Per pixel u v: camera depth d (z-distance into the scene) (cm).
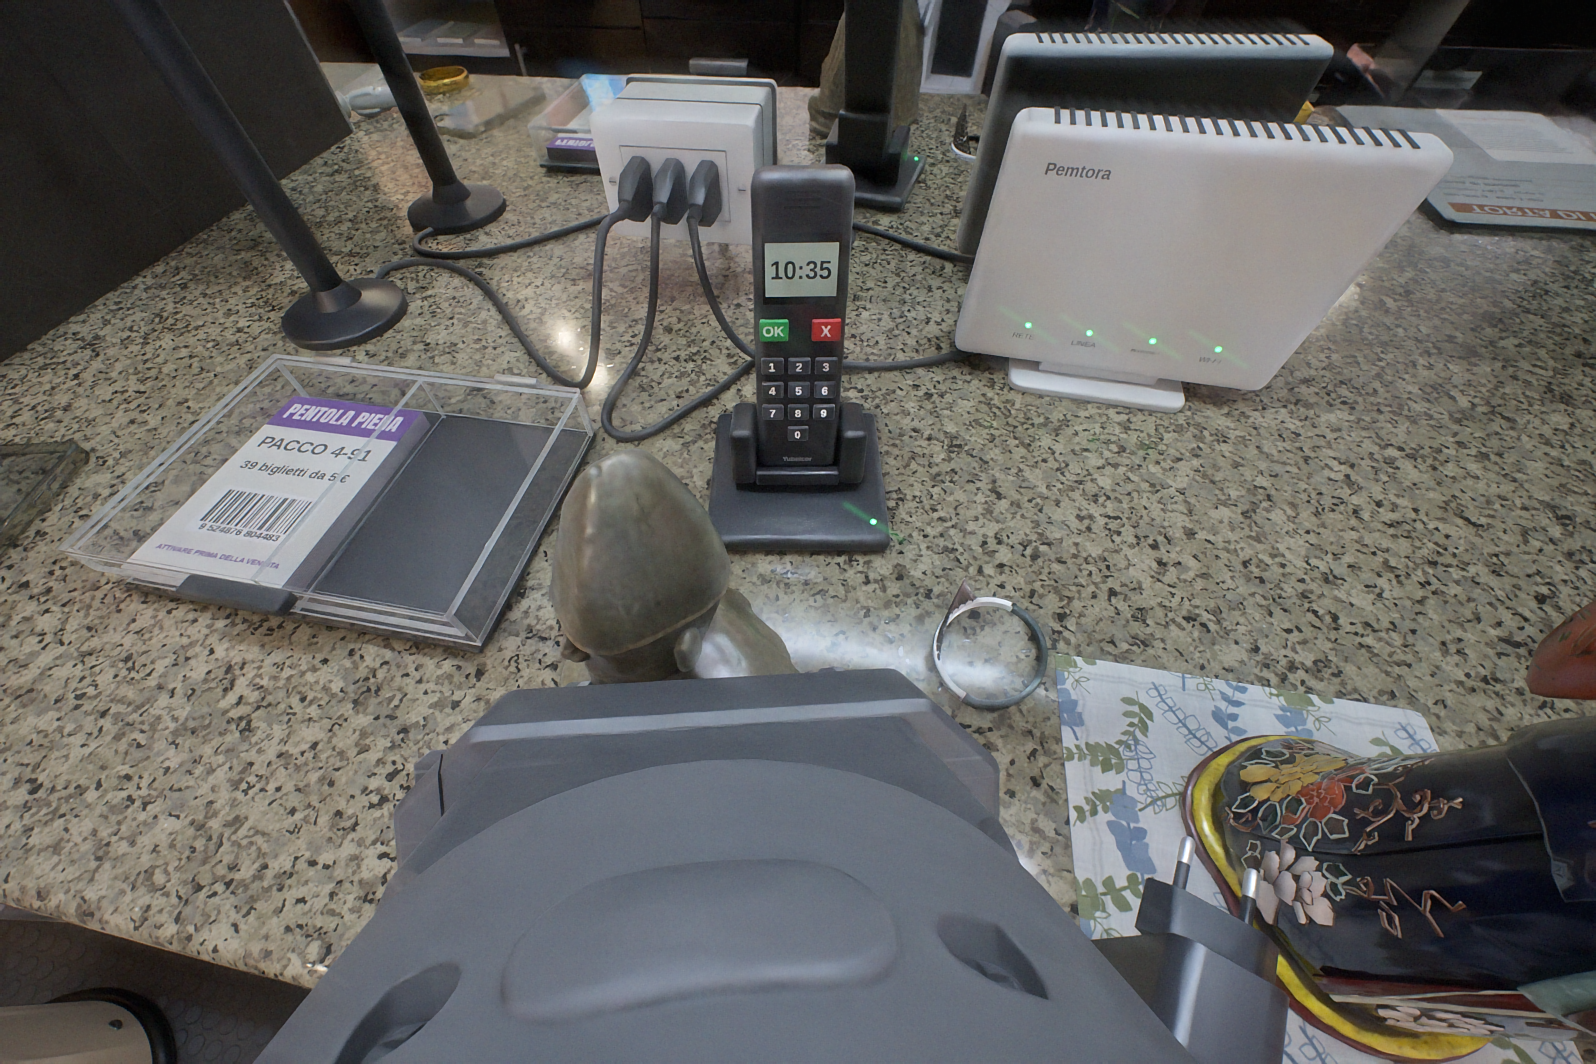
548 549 35.2
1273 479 37.0
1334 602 31.8
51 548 36.2
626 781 5.2
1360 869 18.4
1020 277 37.4
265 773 27.8
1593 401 40.5
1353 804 19.0
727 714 11.2
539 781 9.1
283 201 42.4
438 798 10.7
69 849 26.1
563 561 13.4
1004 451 39.1
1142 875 24.4
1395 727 27.7
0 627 32.9
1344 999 20.0
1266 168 29.9
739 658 17.7
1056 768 27.1
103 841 26.2
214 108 37.4
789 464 35.1
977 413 41.3
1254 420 40.2
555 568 13.9
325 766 27.9
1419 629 30.7
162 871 25.5
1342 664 29.7
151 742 28.8
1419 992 17.6
